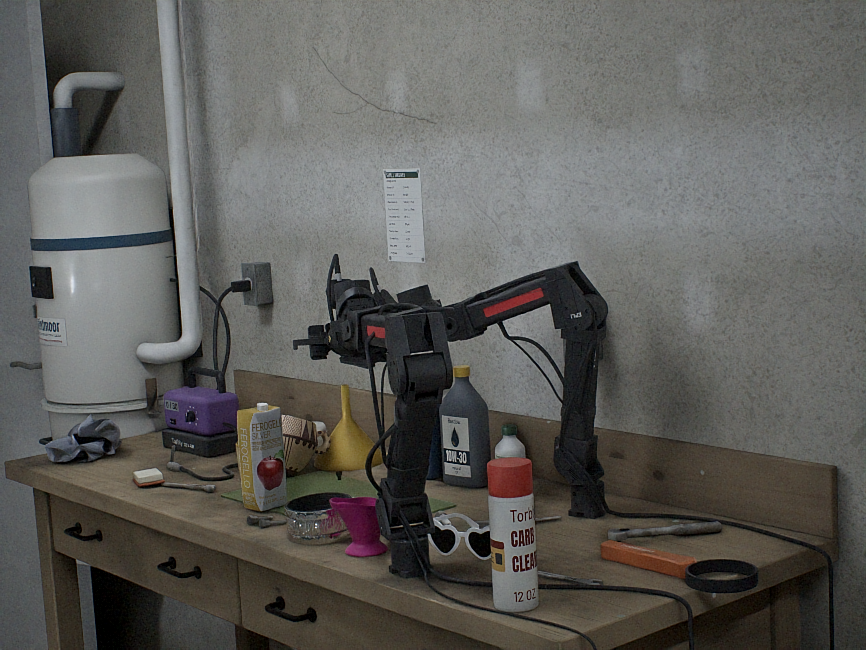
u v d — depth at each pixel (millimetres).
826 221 2344
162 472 3143
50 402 3737
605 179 2699
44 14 4342
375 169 3221
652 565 2262
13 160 4020
